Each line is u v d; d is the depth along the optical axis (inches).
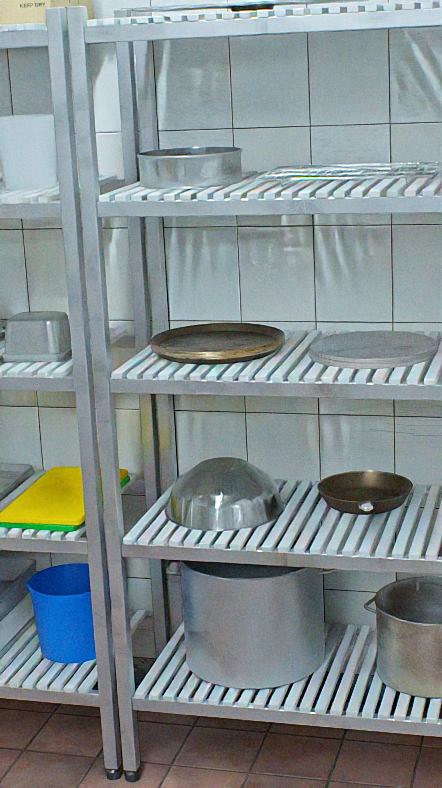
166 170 118.51
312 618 129.62
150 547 124.75
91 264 118.50
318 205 112.04
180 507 127.74
